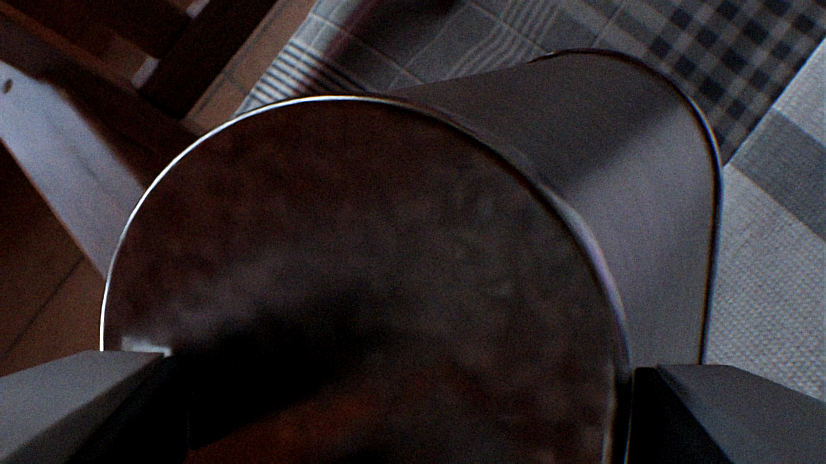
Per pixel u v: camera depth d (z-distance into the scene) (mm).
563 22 775
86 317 1712
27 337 1783
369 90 883
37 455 71
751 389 83
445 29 849
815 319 338
